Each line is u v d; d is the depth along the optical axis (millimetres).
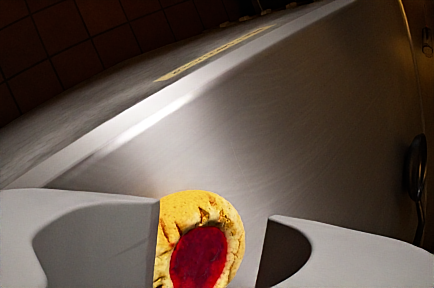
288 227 61
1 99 816
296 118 188
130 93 262
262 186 172
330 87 213
